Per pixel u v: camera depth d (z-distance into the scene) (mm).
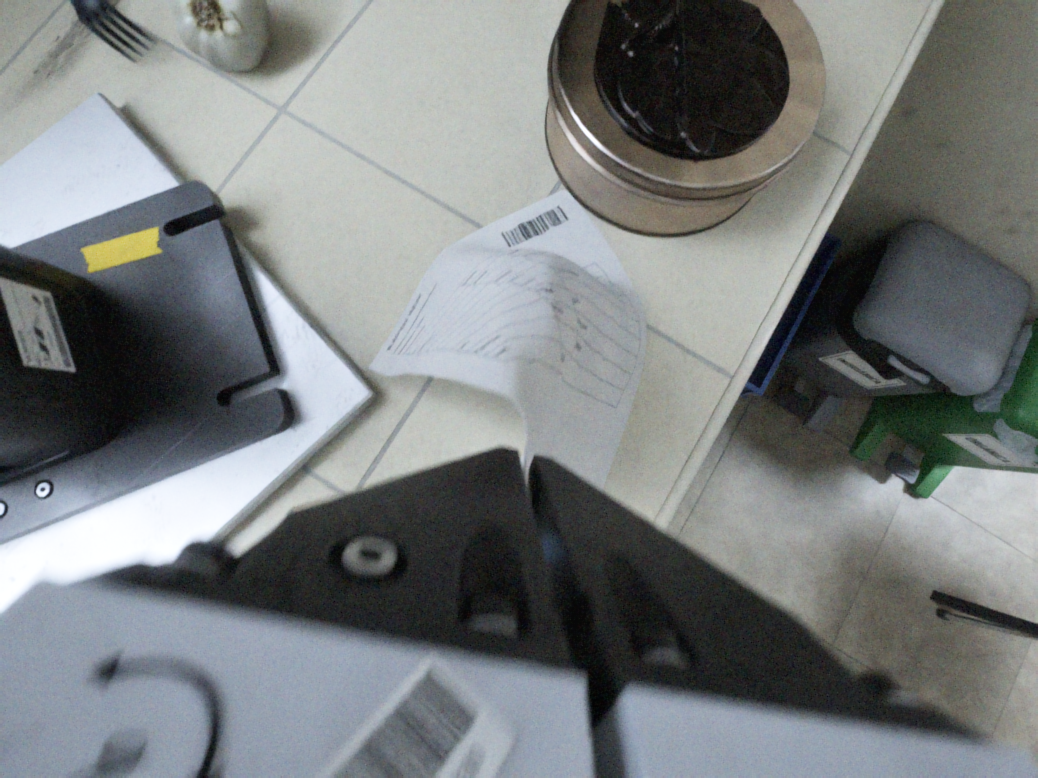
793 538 1099
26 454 166
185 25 215
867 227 927
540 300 142
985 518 1120
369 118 239
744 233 236
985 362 758
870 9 259
